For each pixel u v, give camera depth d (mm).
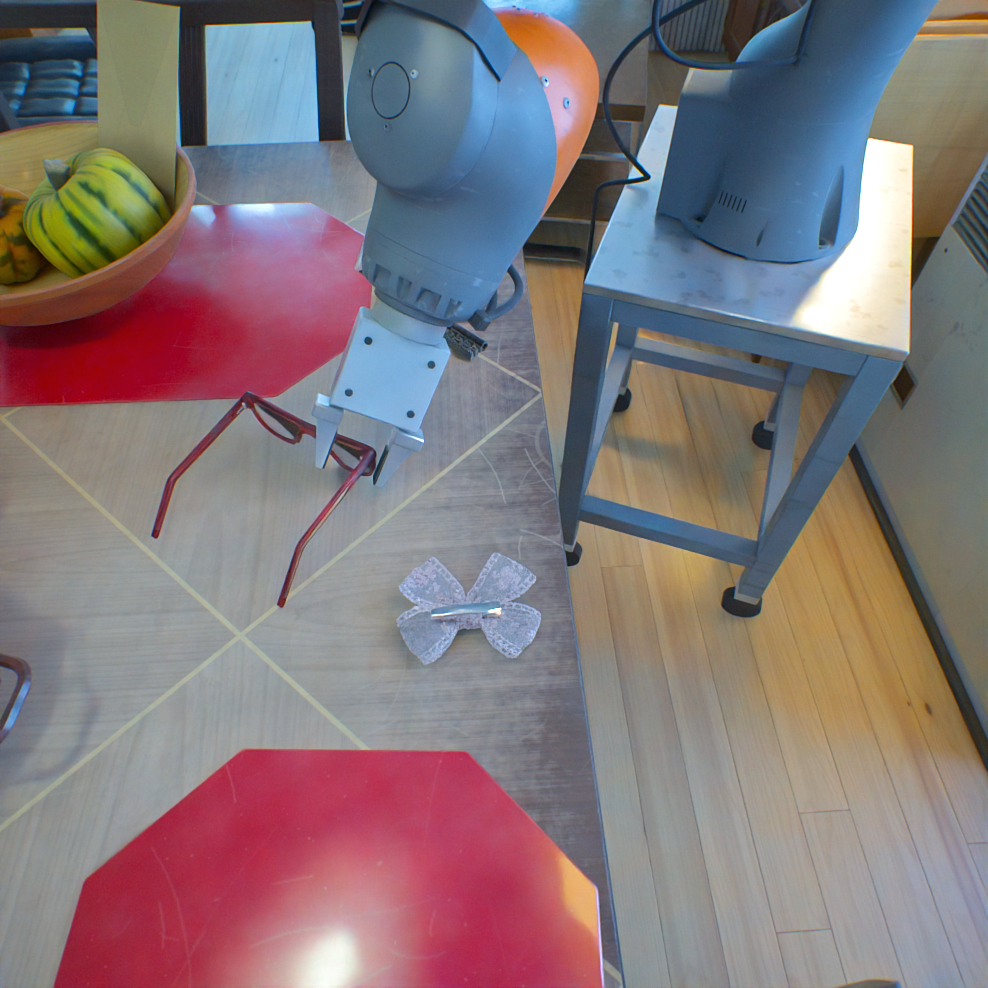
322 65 935
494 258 509
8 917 444
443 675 533
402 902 446
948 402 1291
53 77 1772
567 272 1986
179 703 522
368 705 521
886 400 1480
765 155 862
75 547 598
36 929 440
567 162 493
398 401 571
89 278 644
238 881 453
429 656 529
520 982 422
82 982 423
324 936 436
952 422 1283
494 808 478
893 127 1275
